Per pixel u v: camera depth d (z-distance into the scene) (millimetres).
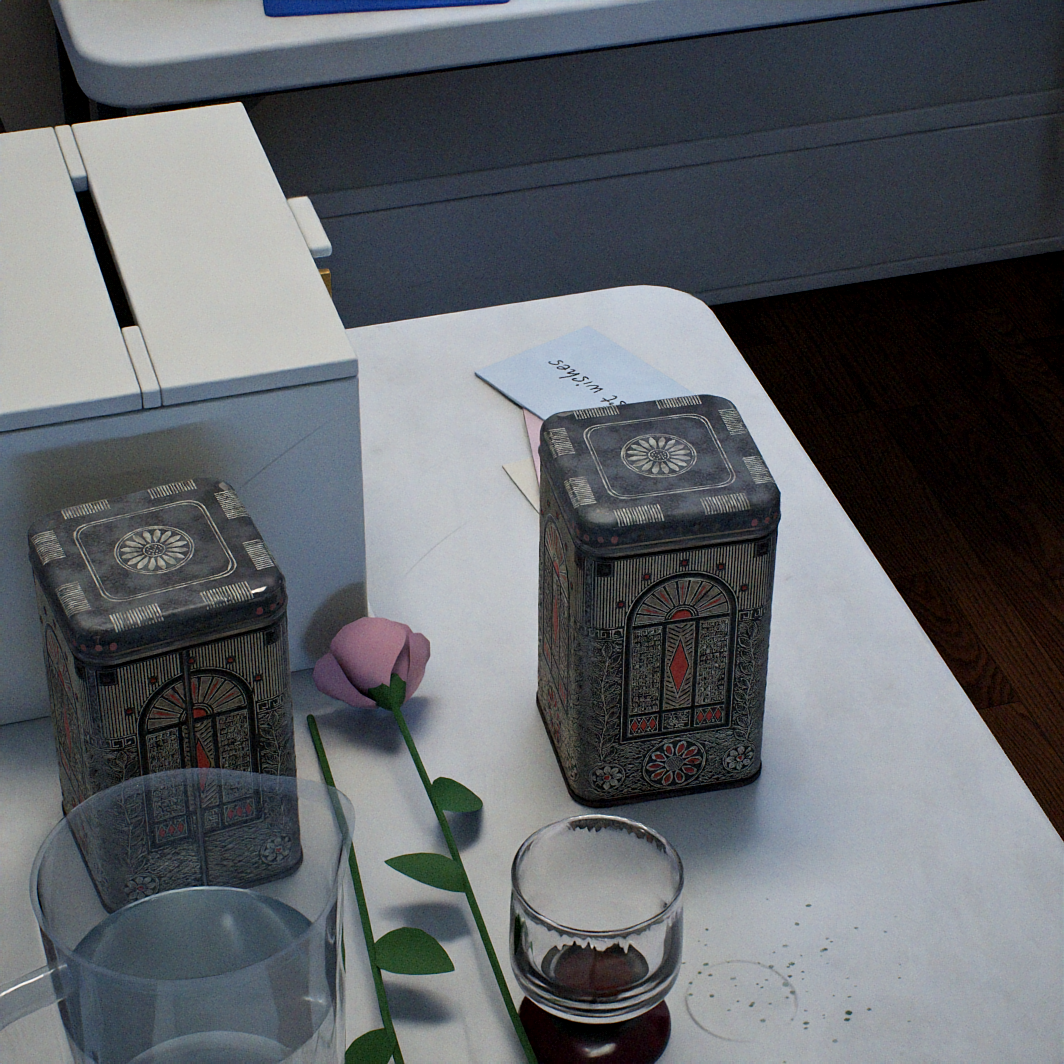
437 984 1355
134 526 1346
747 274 3262
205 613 1297
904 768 1486
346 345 1448
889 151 3218
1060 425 3069
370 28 2205
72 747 1372
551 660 1471
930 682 1545
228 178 1592
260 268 1511
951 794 1469
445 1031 1330
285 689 1348
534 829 1446
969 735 1508
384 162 3045
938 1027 1333
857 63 3150
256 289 1493
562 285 3194
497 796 1466
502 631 1580
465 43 2232
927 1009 1343
